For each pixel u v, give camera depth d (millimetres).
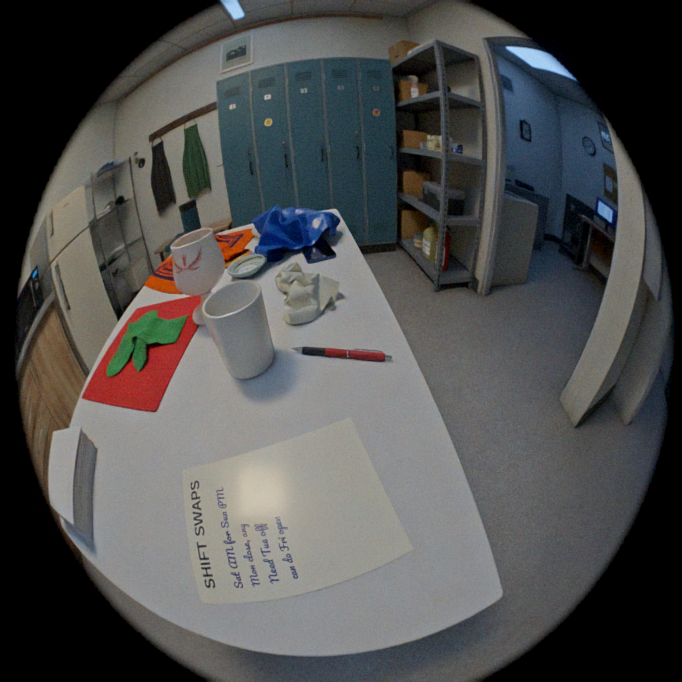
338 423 279
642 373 584
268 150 1696
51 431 497
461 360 1354
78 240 852
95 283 1149
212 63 1205
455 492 210
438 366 1337
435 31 919
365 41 1371
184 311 479
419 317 1655
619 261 500
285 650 103
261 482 231
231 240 785
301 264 581
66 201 550
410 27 1161
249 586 151
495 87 859
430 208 1738
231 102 1345
